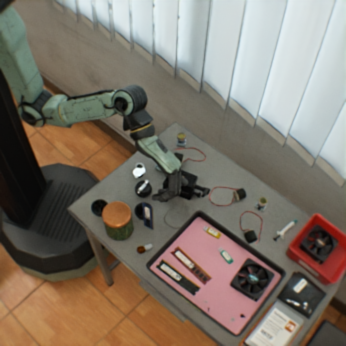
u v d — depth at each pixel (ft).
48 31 6.523
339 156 3.425
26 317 5.295
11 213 5.036
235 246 3.510
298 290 3.162
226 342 3.000
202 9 3.439
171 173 3.109
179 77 4.797
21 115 3.514
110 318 5.398
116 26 4.658
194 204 3.790
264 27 3.116
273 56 3.191
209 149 4.200
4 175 4.375
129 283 5.746
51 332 5.194
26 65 3.131
